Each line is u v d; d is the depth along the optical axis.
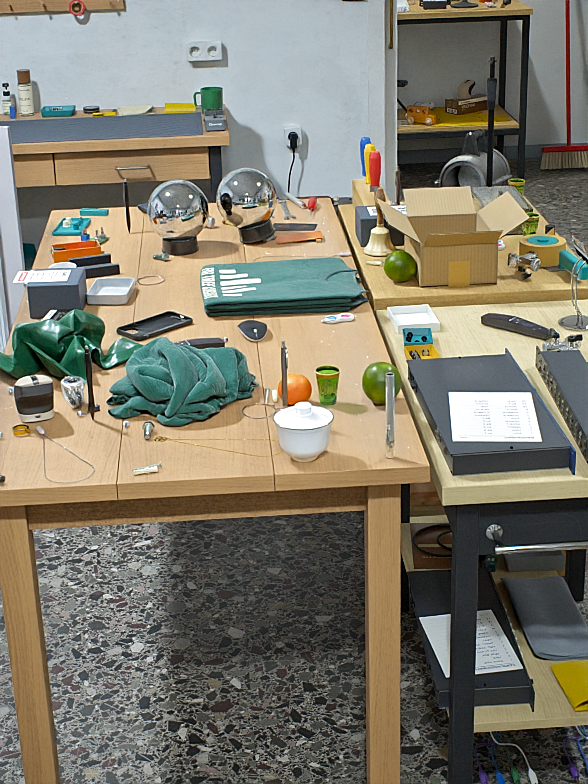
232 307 2.939
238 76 5.223
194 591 3.433
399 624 2.424
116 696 3.034
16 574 2.333
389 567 2.379
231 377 2.514
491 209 3.302
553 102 7.393
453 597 2.413
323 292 2.986
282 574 3.497
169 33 5.145
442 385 2.574
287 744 2.863
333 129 5.325
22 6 5.054
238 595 3.410
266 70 5.222
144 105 5.165
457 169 6.230
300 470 2.263
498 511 2.354
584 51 7.302
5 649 3.218
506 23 7.153
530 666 2.677
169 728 2.923
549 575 2.989
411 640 3.205
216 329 2.887
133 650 3.199
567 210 6.515
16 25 5.095
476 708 2.558
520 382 2.577
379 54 5.217
